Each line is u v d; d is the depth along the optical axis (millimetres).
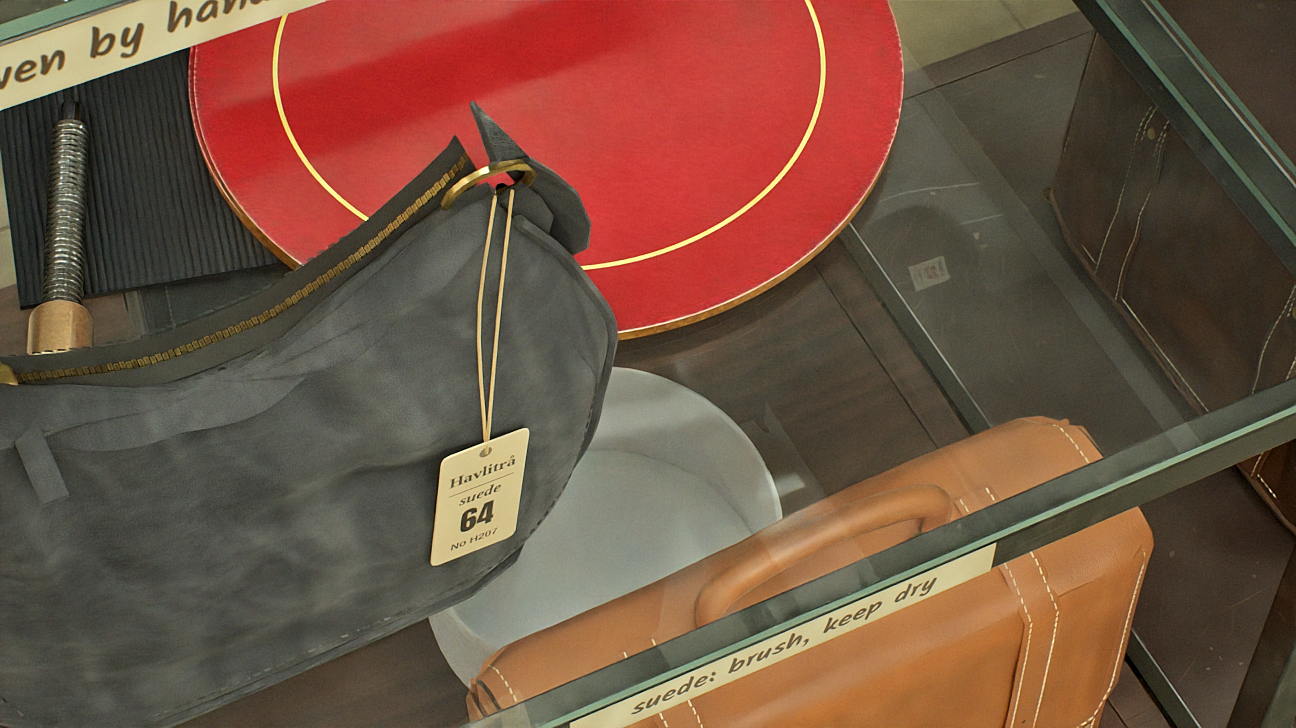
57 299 1091
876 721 1253
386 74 1176
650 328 1099
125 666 946
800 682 1220
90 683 952
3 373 871
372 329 903
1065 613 1262
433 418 926
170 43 663
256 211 1129
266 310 920
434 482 954
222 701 989
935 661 1239
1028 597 1251
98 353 904
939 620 1240
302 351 905
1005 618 1248
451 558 979
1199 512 1697
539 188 921
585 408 987
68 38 646
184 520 910
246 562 937
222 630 951
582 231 932
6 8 645
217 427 897
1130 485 1084
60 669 941
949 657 1241
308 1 674
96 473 885
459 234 895
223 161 1144
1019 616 1251
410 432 924
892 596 1059
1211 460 1101
